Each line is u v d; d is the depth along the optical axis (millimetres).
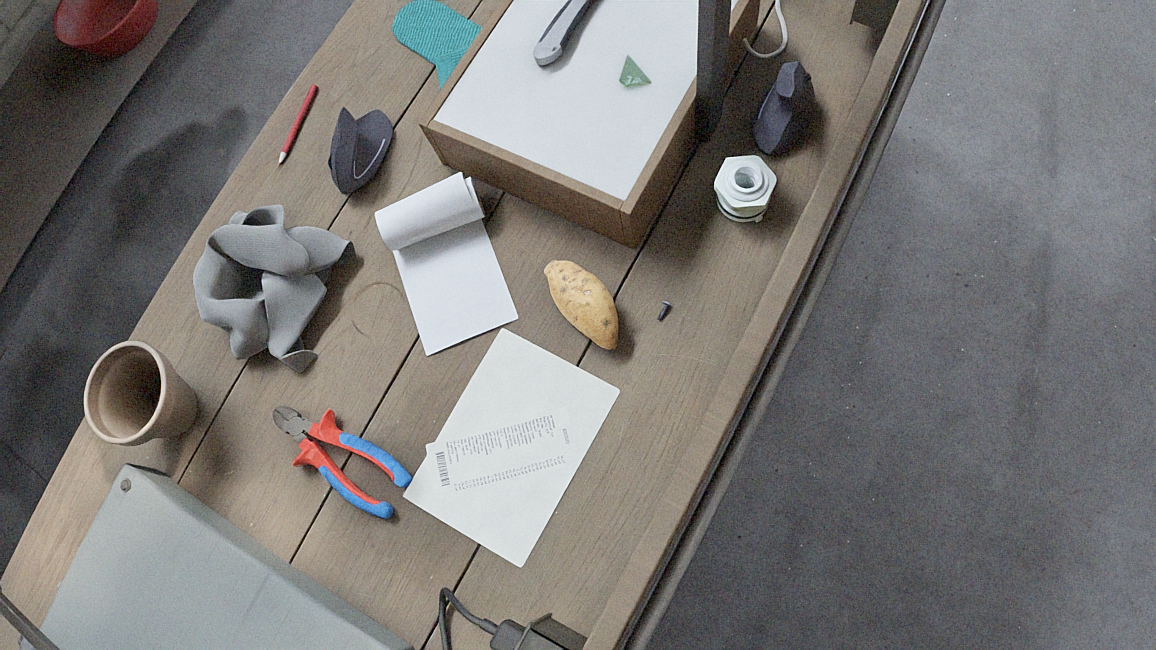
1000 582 1472
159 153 2032
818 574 1527
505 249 871
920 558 1508
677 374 807
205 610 728
